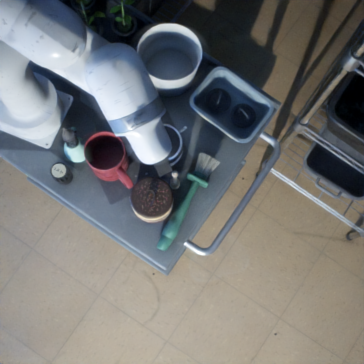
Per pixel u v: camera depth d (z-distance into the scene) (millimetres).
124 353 1732
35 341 1708
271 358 1777
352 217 1891
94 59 581
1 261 1740
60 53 550
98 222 1004
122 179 940
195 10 1969
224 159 1050
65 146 964
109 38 1065
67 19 543
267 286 1818
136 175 1026
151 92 615
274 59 1966
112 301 1757
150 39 992
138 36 1072
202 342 1764
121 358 1728
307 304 1821
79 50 563
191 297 1786
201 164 1000
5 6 511
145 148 632
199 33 1953
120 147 1012
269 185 1880
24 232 1765
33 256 1755
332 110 1132
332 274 1848
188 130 1052
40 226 1774
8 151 1009
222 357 1762
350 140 1217
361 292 1848
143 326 1753
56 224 1781
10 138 1013
